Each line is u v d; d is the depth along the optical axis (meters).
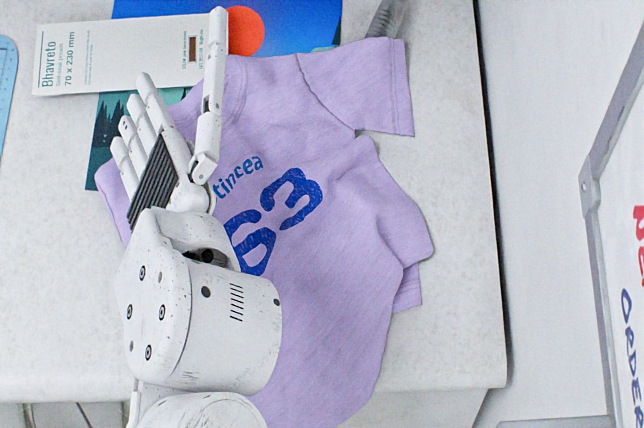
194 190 0.859
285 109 1.080
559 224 0.830
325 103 1.082
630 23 0.641
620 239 0.641
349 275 1.000
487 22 1.110
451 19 1.130
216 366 0.774
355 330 0.978
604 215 0.674
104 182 1.034
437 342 1.002
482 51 1.143
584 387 0.763
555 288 0.846
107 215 1.039
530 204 0.931
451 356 0.998
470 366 0.995
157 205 0.886
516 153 0.984
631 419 0.622
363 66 1.078
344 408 0.993
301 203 1.030
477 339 1.004
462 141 1.078
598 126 0.717
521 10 0.946
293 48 1.109
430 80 1.102
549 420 0.650
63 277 1.015
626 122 0.624
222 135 1.053
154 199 0.891
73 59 1.080
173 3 1.125
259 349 0.786
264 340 0.788
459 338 1.004
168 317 0.745
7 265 1.018
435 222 1.046
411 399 1.095
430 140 1.078
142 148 0.964
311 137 1.060
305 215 1.023
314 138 1.059
